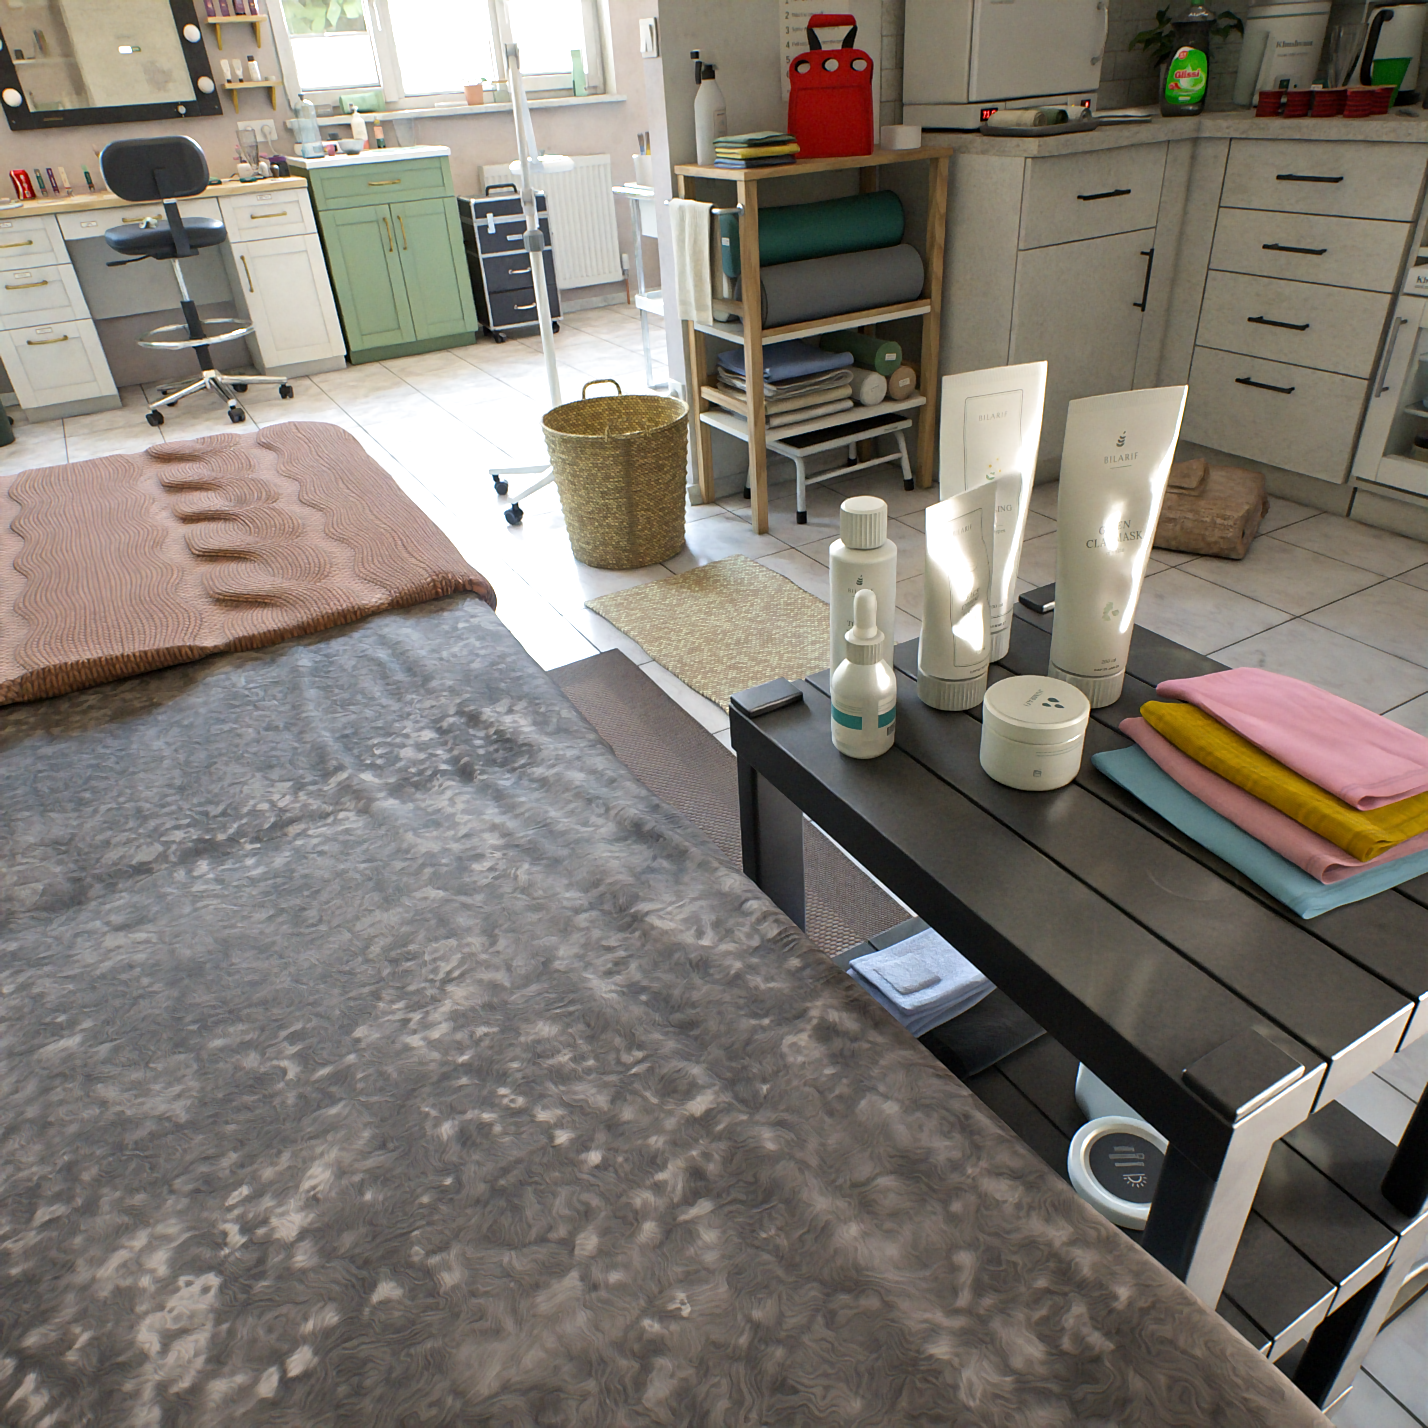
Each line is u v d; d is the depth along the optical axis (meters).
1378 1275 0.698
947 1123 0.461
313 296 4.553
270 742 0.907
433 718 0.926
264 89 4.534
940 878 0.540
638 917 0.628
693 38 2.515
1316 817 0.533
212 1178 0.491
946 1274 0.400
